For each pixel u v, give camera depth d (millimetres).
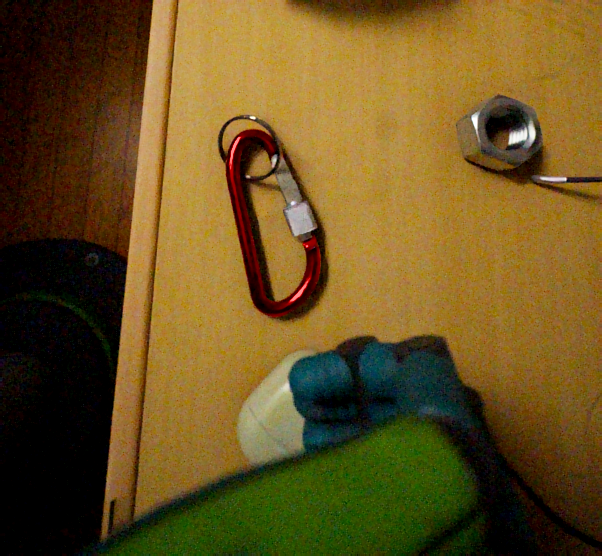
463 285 184
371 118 196
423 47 203
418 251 186
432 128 196
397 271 184
